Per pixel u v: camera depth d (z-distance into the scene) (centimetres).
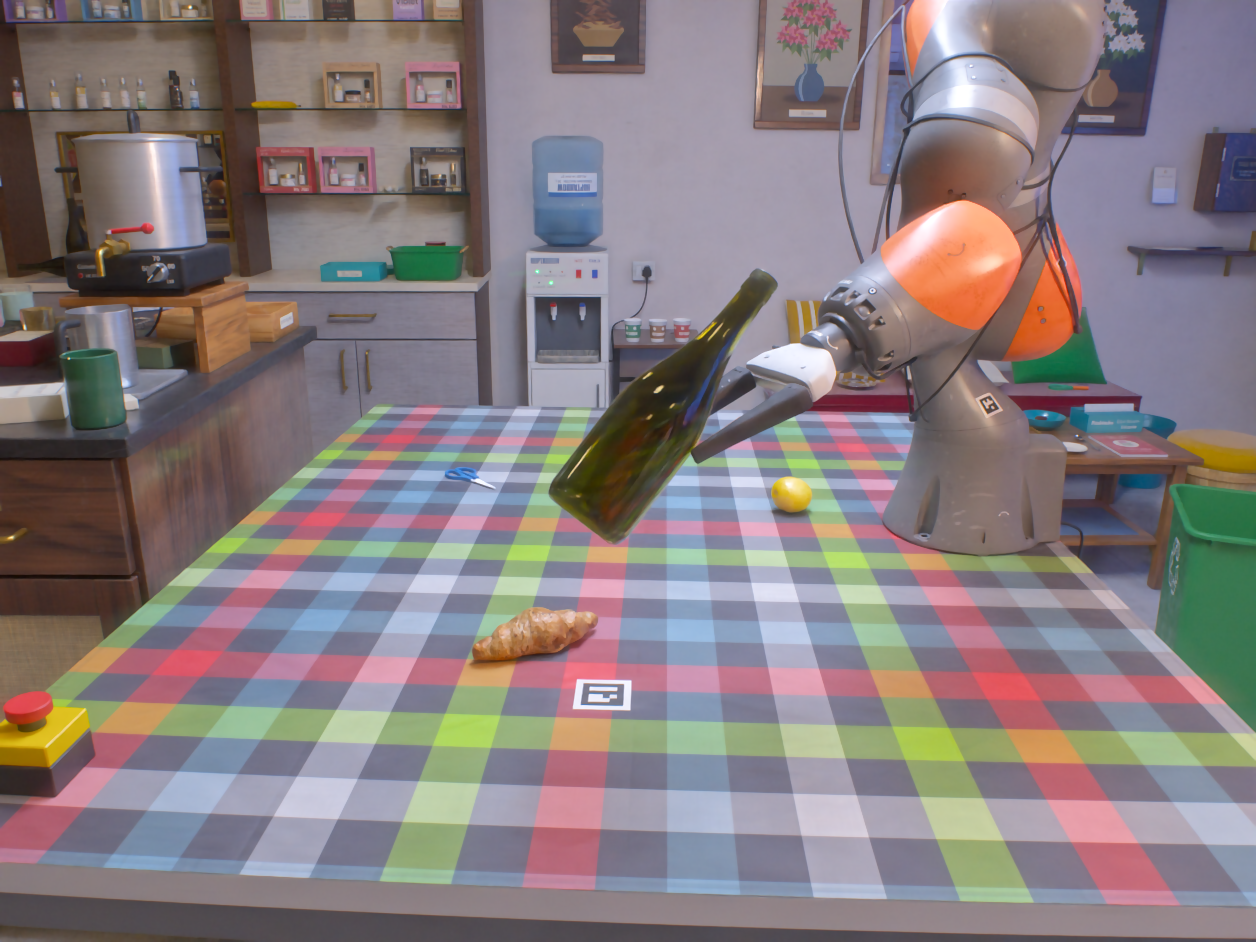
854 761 93.9
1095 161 384.2
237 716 100.5
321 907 78.8
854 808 87.0
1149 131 381.0
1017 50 109.1
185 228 171.2
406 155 377.4
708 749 95.7
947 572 137.3
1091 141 381.8
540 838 82.9
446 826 84.3
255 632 118.4
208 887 78.7
